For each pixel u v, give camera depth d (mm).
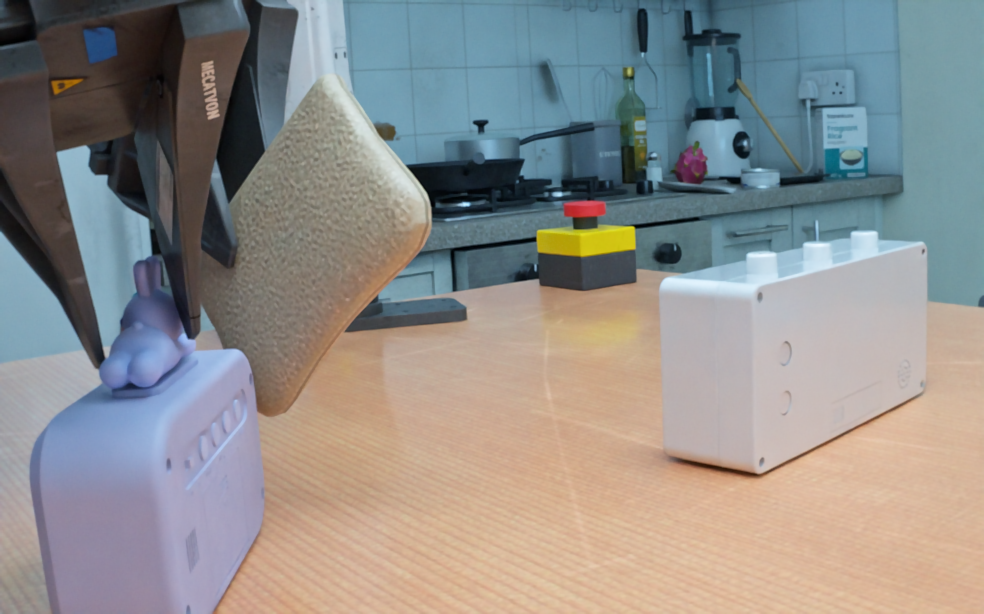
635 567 398
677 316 499
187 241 363
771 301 480
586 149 2670
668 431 513
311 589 393
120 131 393
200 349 866
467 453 552
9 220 372
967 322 797
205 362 411
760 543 411
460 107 2607
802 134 2854
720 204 2261
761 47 2919
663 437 516
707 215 2243
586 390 666
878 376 561
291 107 858
